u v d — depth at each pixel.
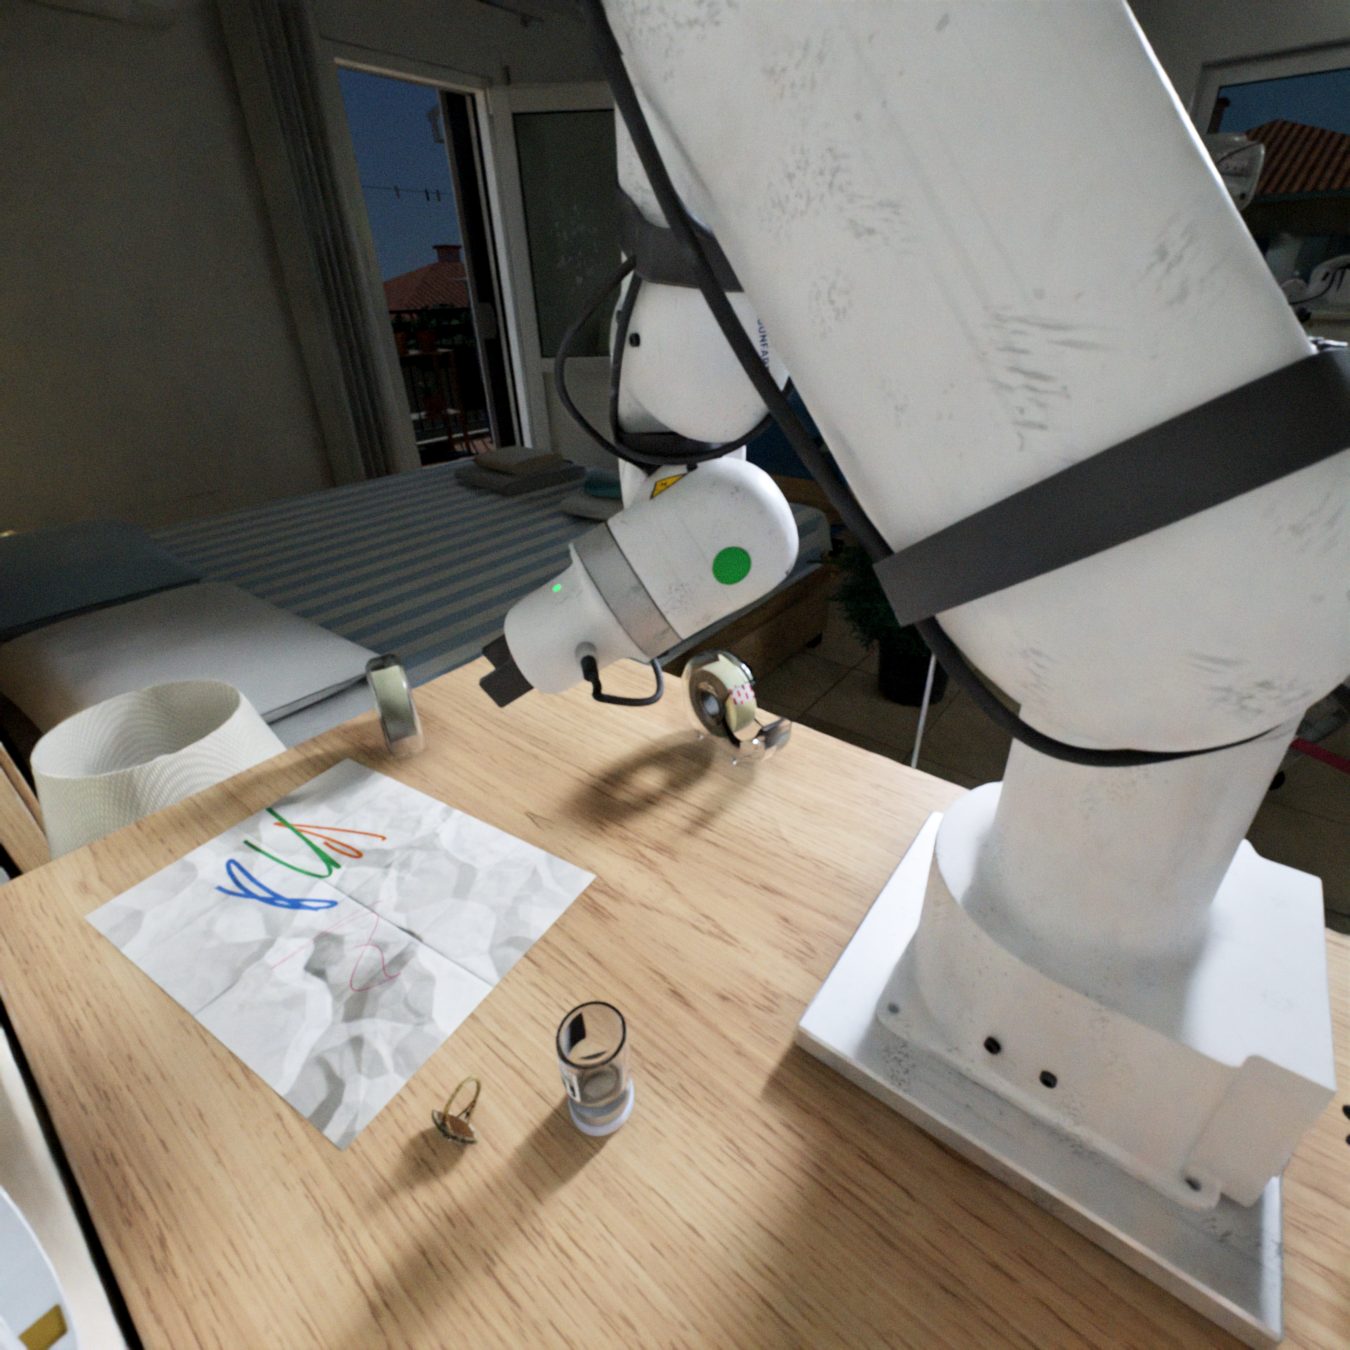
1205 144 2.184
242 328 2.938
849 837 0.429
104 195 2.493
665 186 0.147
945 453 0.124
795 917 0.376
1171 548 0.109
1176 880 0.232
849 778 0.481
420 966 0.353
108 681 1.042
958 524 0.126
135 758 0.648
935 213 0.111
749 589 0.348
